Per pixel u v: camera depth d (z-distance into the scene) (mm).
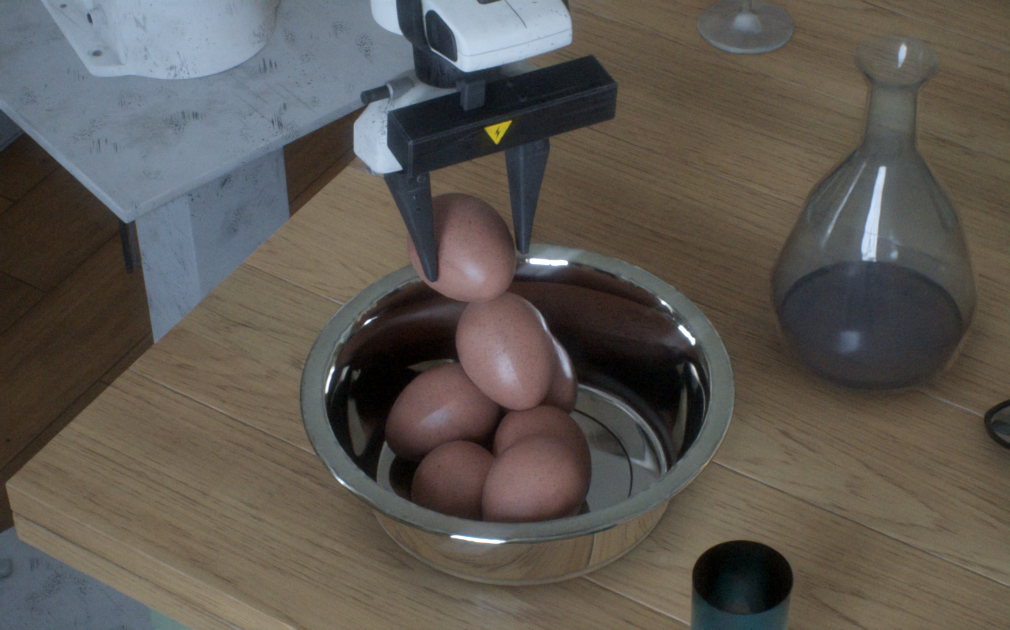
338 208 1801
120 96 1983
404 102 1368
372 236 1777
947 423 1624
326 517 1576
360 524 1571
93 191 1906
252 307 1725
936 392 1646
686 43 1940
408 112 1326
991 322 1695
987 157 1828
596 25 1961
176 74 1994
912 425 1624
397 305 1610
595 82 1350
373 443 1614
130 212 1878
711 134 1855
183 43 1981
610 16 1969
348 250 1767
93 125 1955
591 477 1596
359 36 2033
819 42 1938
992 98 1881
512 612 1514
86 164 1919
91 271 2917
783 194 1801
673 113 1875
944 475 1589
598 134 1858
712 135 1854
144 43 1983
